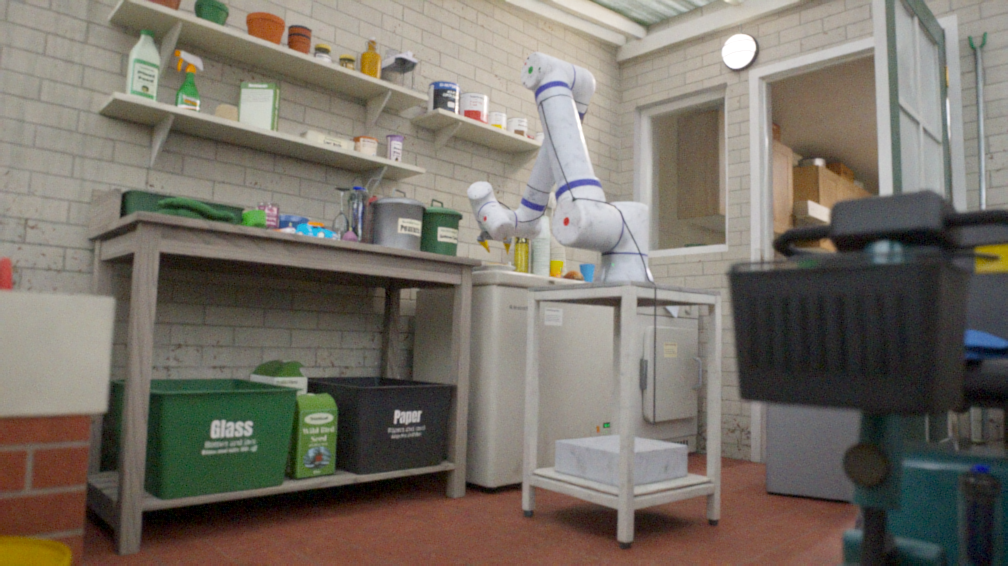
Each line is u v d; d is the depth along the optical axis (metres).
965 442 1.389
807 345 0.882
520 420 2.580
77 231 2.079
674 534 2.013
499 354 2.517
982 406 1.250
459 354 2.453
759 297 0.931
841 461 2.471
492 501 2.375
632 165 4.068
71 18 2.087
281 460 1.959
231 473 1.855
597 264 3.943
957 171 2.813
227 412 1.843
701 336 3.634
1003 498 1.236
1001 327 1.509
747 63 3.538
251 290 2.472
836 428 2.491
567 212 2.092
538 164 2.531
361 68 2.693
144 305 1.710
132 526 1.663
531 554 1.786
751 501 2.474
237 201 2.450
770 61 3.475
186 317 2.304
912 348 0.790
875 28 2.286
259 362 2.481
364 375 2.797
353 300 2.777
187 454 1.770
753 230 3.469
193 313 2.321
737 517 2.233
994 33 2.747
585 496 1.979
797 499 2.521
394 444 2.239
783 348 0.900
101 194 2.099
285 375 2.257
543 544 1.880
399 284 2.780
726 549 1.871
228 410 1.845
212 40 2.304
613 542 1.916
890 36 2.280
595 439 2.254
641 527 2.084
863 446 0.982
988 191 2.723
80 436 1.115
